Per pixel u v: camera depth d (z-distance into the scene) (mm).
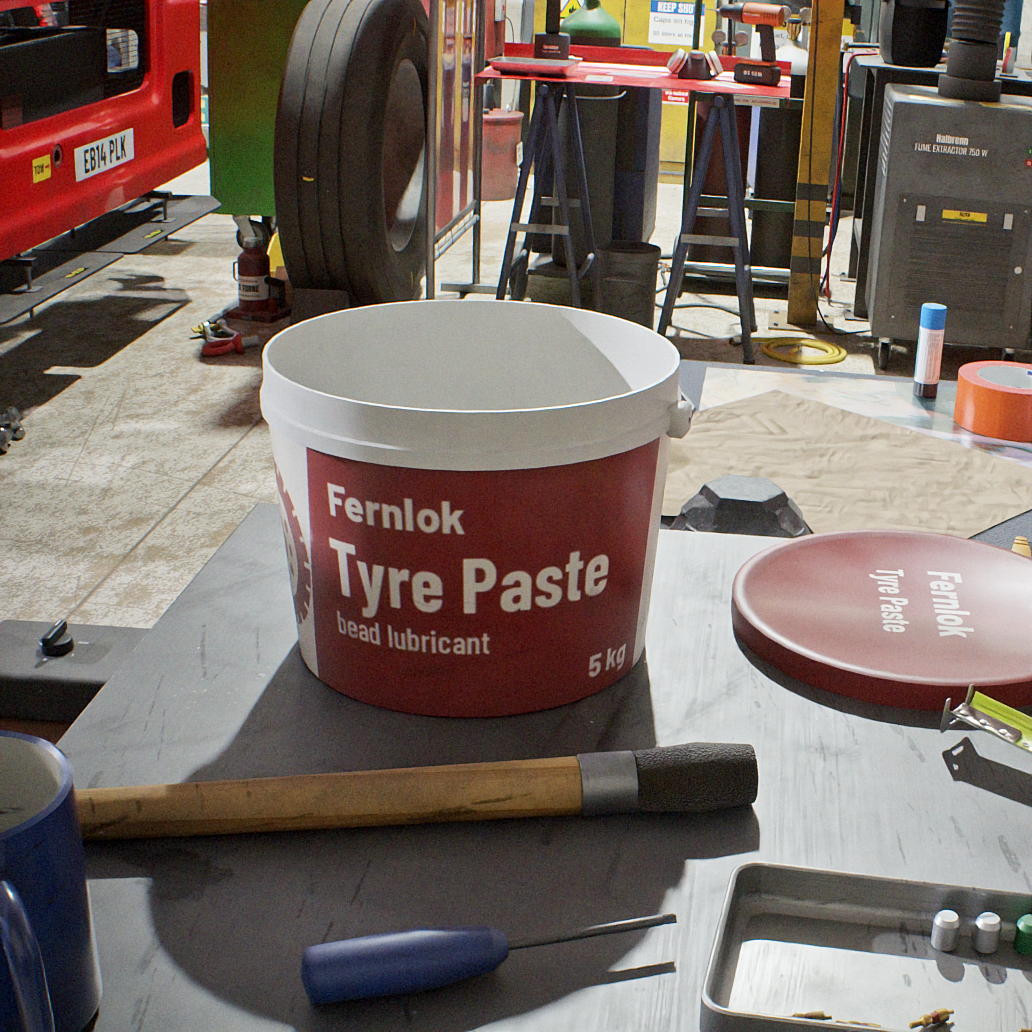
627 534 778
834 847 699
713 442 1424
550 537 739
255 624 845
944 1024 588
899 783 755
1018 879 688
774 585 920
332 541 737
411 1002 574
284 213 4311
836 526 1262
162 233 4404
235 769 708
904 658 847
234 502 3377
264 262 4714
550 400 900
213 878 630
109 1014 546
